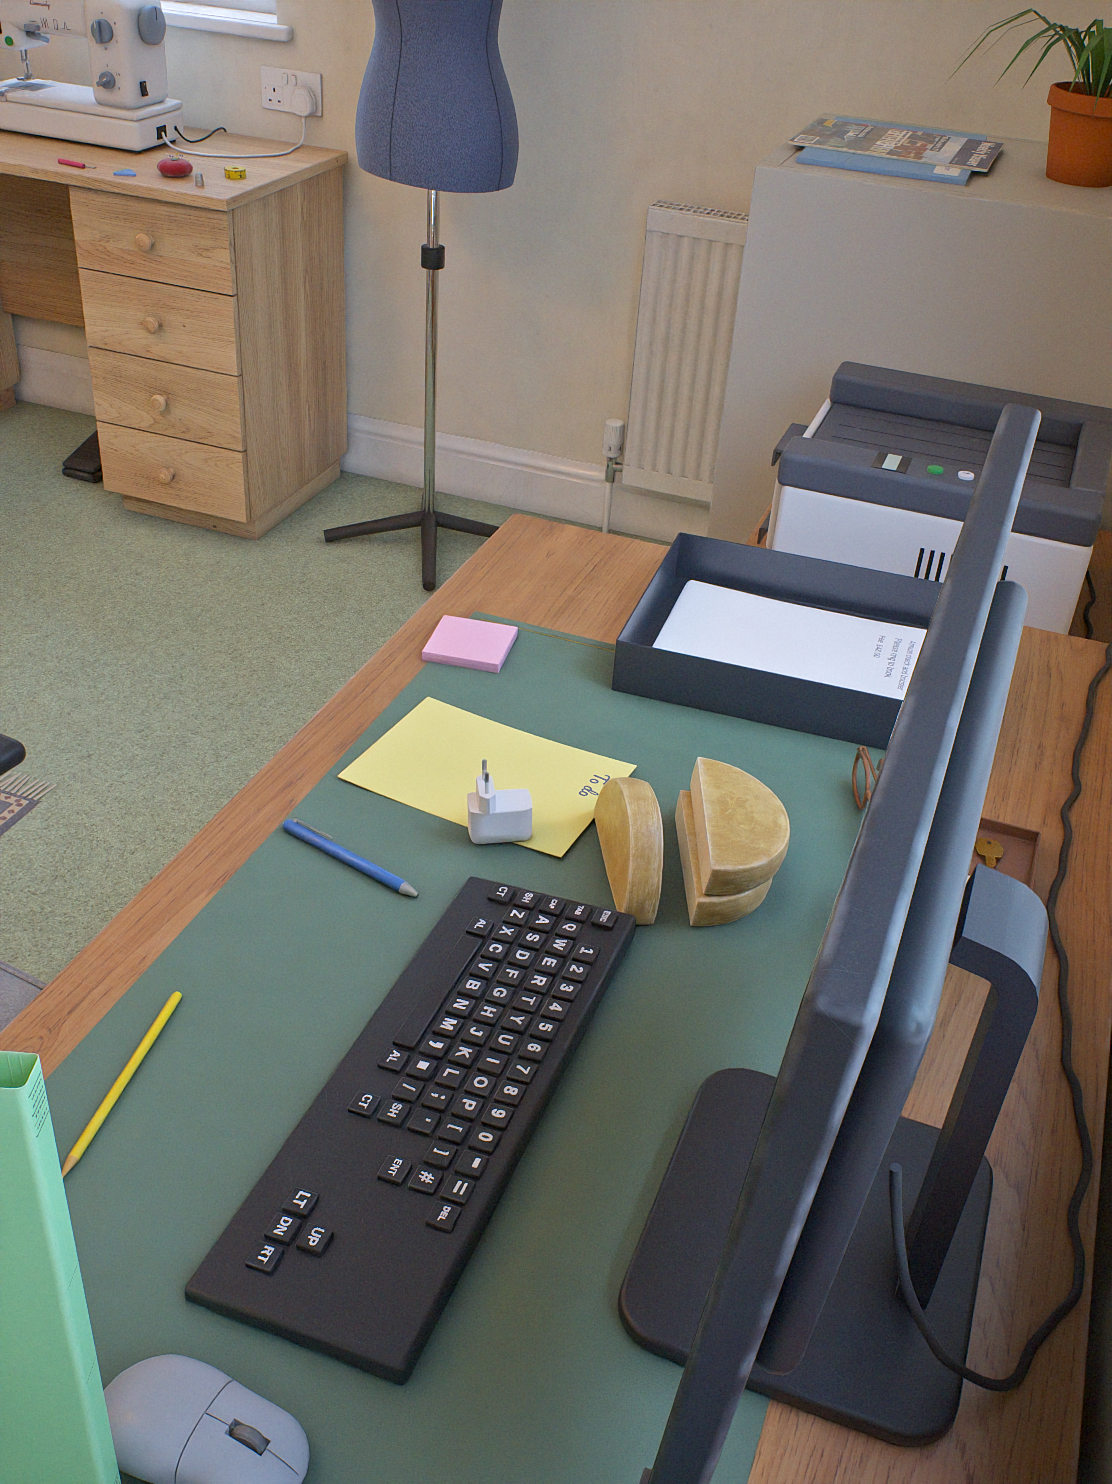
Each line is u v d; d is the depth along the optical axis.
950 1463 0.754
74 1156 0.874
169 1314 0.797
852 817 1.222
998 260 1.992
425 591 3.084
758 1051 0.990
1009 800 1.258
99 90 2.959
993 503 0.715
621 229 3.043
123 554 3.137
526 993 0.996
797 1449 0.755
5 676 2.705
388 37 2.651
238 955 1.036
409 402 3.433
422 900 1.098
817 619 1.493
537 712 1.326
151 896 1.083
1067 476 1.790
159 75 3.005
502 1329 0.802
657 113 2.899
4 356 3.687
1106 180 2.059
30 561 3.084
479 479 3.451
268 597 3.019
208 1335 0.788
